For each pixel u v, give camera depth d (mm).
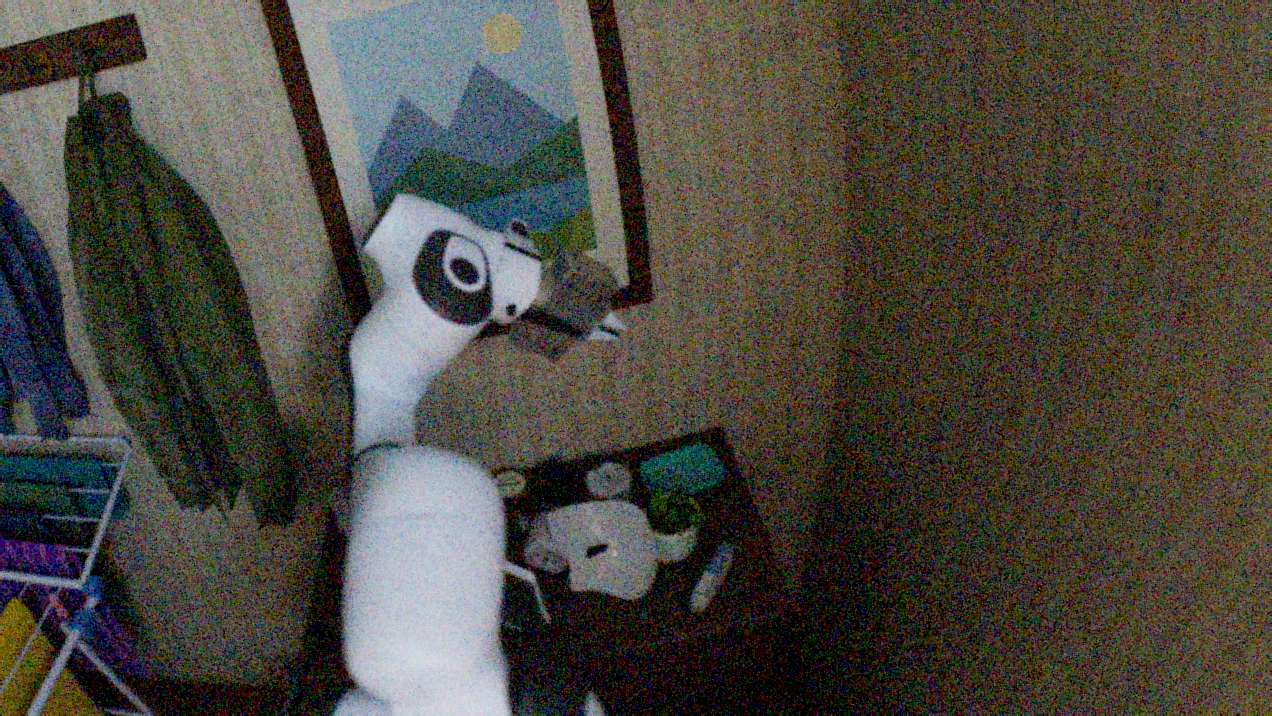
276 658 1304
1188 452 163
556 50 926
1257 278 138
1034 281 407
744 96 870
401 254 663
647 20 895
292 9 1014
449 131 985
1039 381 378
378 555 385
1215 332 168
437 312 597
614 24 889
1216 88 194
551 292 680
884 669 542
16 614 919
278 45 1019
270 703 1320
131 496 1291
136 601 1369
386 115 1005
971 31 507
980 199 507
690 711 644
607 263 953
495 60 951
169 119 1108
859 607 673
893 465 657
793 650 878
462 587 348
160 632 1377
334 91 1019
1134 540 189
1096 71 326
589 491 890
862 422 770
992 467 429
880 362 728
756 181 881
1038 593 288
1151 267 250
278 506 1021
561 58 926
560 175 952
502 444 1060
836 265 858
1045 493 329
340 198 1035
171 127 1109
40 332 1151
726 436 917
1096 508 250
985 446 451
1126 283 277
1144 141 269
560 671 316
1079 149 350
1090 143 336
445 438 1085
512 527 939
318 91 1025
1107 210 310
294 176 1071
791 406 907
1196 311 192
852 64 784
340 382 1116
